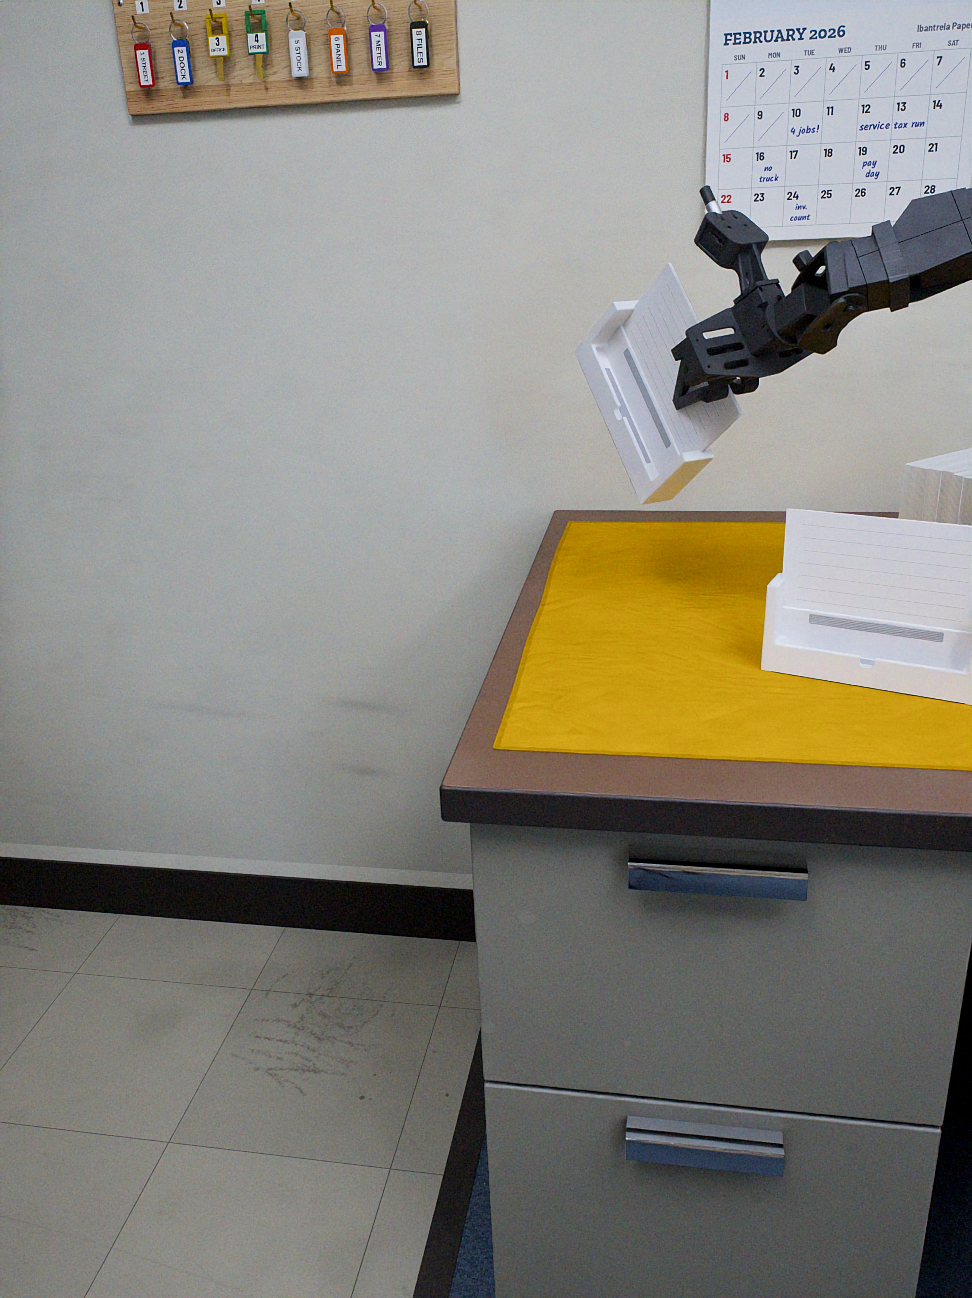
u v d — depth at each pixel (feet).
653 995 2.929
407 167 4.525
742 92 4.172
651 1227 3.258
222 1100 5.004
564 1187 3.258
